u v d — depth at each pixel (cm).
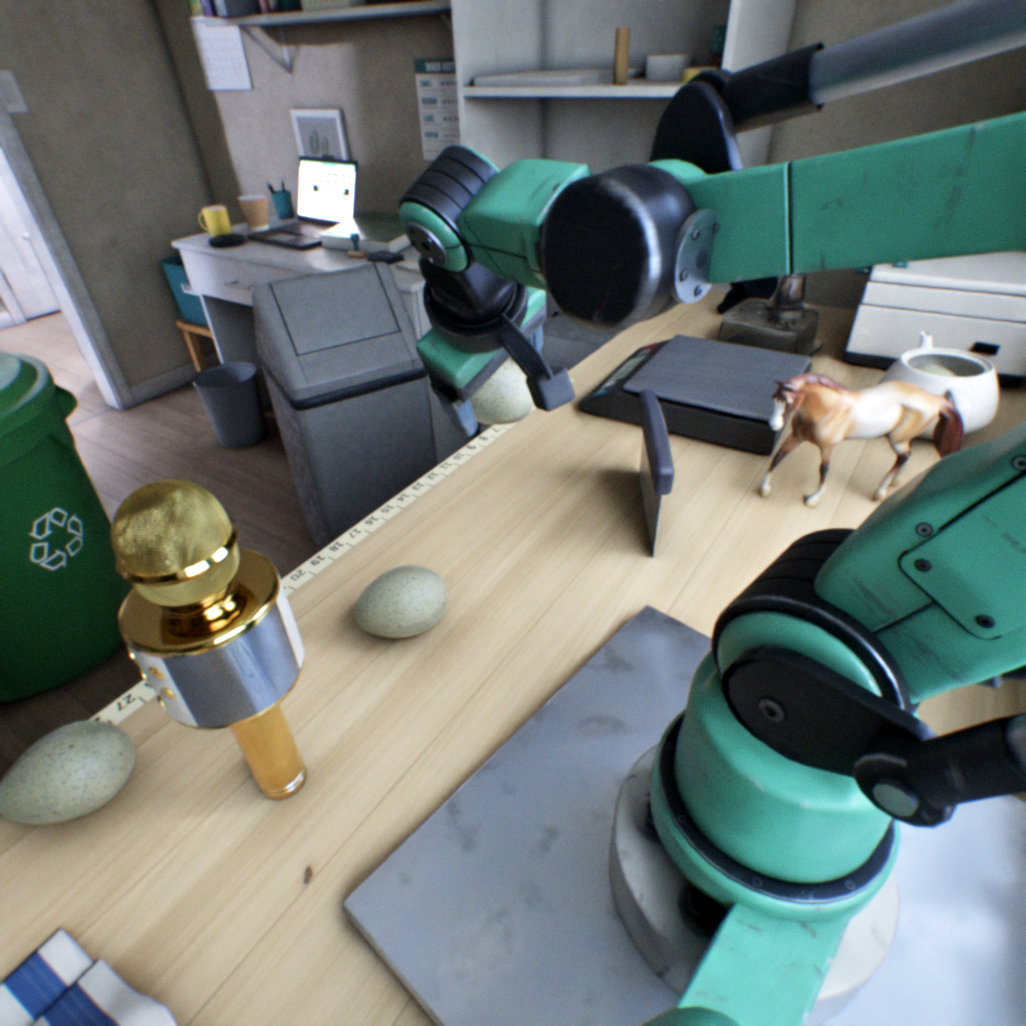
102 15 240.0
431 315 34.7
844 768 20.9
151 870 39.6
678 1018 10.6
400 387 161.8
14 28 221.3
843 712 19.9
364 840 40.6
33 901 38.5
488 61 161.4
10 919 37.7
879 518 19.1
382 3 177.1
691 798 28.7
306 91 232.9
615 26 164.7
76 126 243.7
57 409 148.9
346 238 206.9
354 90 221.1
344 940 36.1
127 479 242.5
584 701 47.0
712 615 55.3
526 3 166.2
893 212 17.5
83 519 156.5
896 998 32.0
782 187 19.2
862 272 91.9
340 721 48.0
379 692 50.0
